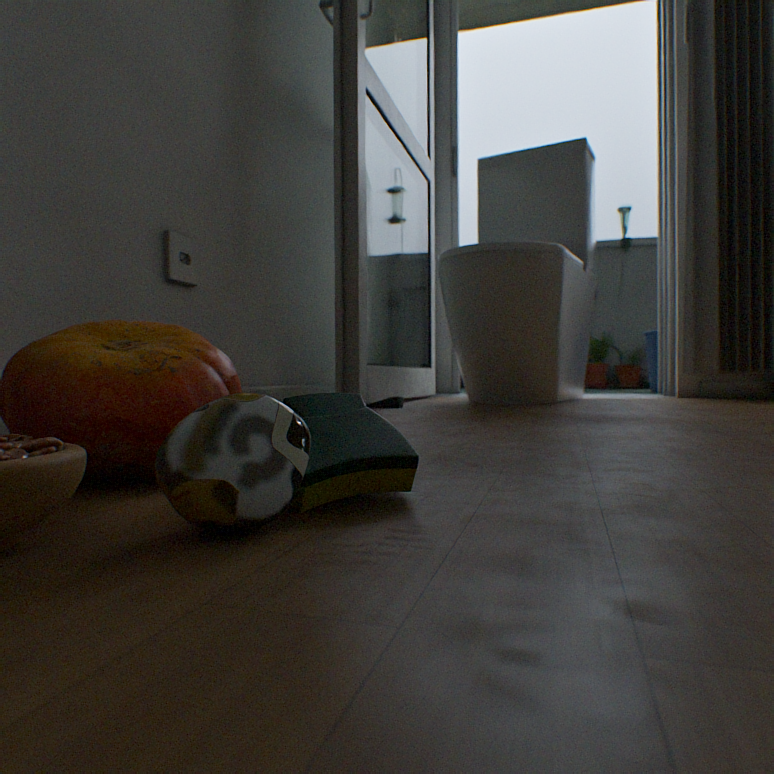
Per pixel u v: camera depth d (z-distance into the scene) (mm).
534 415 1179
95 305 881
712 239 1851
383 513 335
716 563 241
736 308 1831
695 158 1936
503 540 278
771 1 1797
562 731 127
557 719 132
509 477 452
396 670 155
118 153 926
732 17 1829
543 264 1563
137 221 969
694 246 1942
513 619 187
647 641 170
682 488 403
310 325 1635
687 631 177
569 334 1772
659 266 2361
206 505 276
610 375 3727
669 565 239
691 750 120
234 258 1257
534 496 380
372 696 142
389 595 208
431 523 311
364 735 126
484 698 141
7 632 178
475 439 730
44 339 448
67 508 350
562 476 455
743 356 1857
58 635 176
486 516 326
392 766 116
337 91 1451
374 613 192
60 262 819
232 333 1249
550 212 1937
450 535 287
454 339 1730
